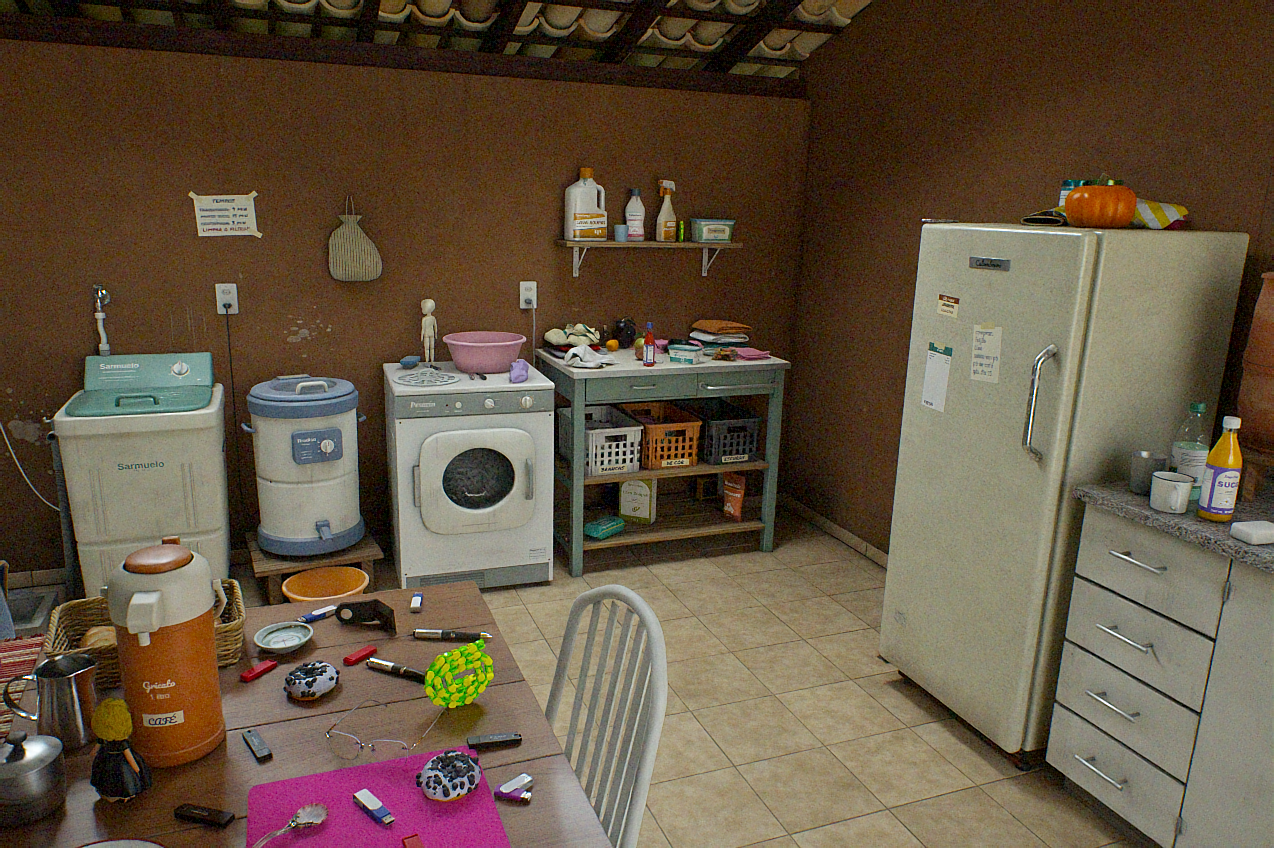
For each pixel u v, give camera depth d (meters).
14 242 3.253
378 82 3.563
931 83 3.484
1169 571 2.044
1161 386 2.336
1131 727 2.165
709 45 4.109
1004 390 2.392
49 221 3.277
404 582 3.474
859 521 4.111
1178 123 2.551
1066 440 2.262
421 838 1.104
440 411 3.352
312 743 1.293
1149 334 2.276
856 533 4.138
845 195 4.052
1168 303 2.274
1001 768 2.559
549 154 3.872
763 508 4.066
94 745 1.275
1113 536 2.178
